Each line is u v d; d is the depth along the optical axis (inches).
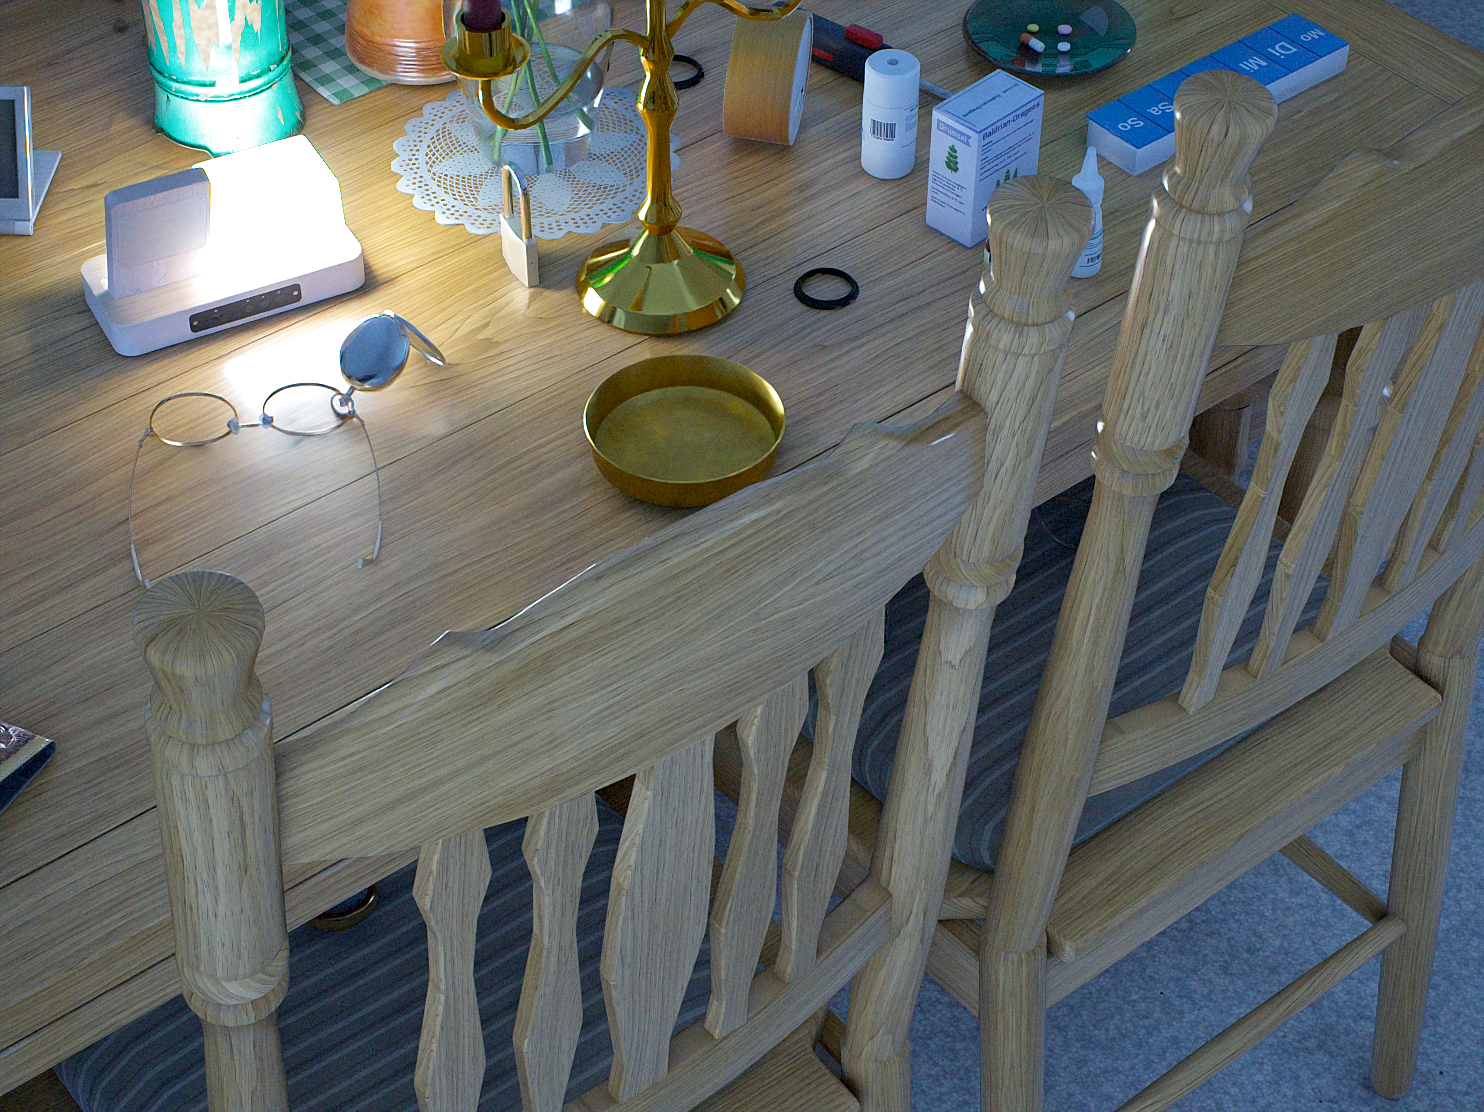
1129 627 76.48
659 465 64.97
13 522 63.67
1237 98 50.16
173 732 41.06
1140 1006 90.86
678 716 47.10
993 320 48.91
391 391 67.21
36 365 67.92
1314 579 64.24
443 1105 52.73
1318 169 74.27
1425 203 54.89
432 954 49.21
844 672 51.63
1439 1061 89.26
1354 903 85.25
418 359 68.13
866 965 63.74
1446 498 66.47
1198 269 52.00
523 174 68.59
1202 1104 87.99
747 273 70.77
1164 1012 90.68
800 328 69.09
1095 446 56.89
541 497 64.36
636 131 75.50
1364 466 62.47
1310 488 61.59
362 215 72.58
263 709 41.86
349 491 64.50
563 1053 53.95
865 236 71.96
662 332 68.67
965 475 50.54
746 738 50.44
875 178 73.89
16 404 66.81
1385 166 53.57
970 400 50.26
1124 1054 89.42
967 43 78.83
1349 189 53.66
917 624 76.54
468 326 69.11
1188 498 80.65
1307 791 73.94
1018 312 48.50
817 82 77.32
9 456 65.38
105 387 67.29
